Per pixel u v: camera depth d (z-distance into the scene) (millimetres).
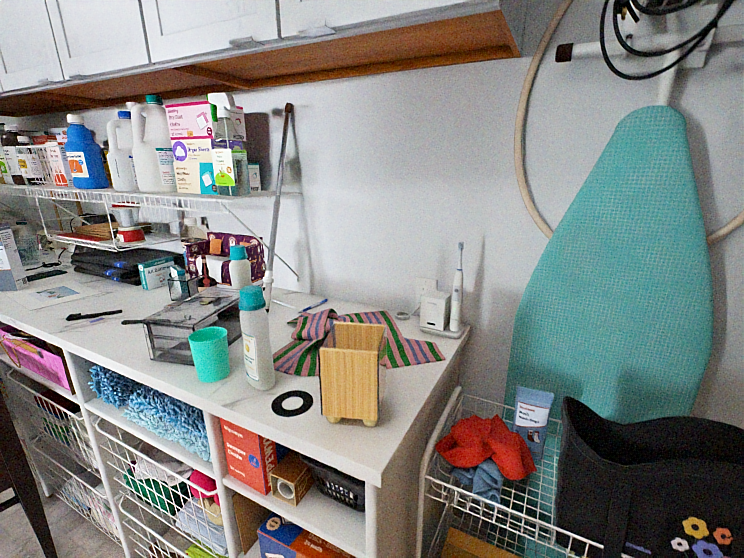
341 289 1217
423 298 963
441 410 945
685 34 630
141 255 1501
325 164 1110
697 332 724
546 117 814
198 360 739
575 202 754
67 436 1234
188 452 892
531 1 768
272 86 1115
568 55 711
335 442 596
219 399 704
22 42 1108
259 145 1206
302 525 722
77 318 1058
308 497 773
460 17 643
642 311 756
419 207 1010
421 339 950
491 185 907
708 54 670
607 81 747
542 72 794
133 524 1270
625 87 737
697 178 725
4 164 1511
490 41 767
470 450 728
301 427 630
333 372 592
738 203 708
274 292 1295
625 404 828
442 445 778
